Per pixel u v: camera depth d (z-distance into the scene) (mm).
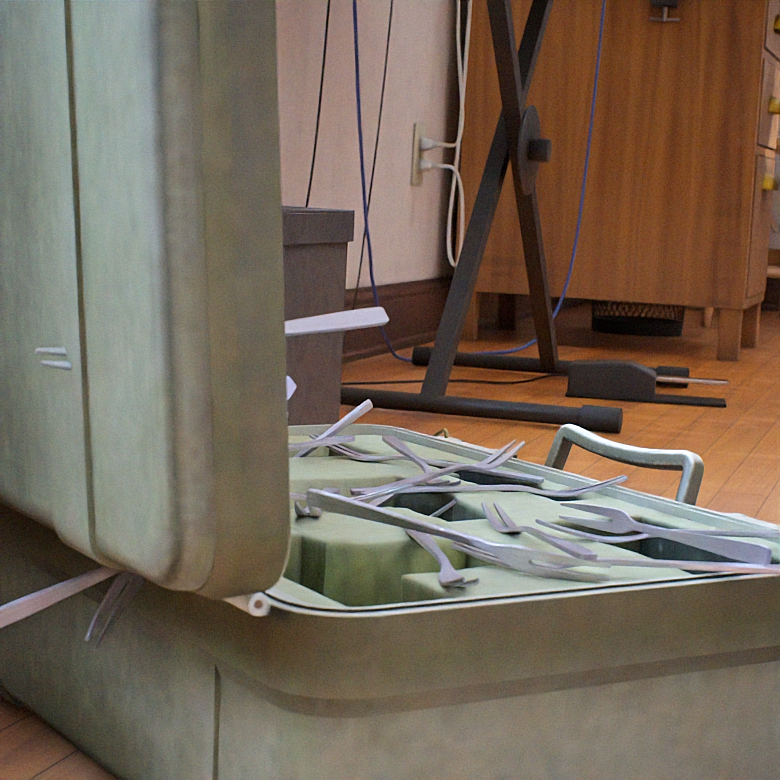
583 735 750
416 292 3355
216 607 730
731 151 3318
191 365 632
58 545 878
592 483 1017
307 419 1711
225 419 638
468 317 3509
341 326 755
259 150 629
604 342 3646
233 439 639
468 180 3476
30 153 718
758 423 2432
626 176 3382
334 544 838
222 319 632
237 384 636
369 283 3127
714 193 3335
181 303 628
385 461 1091
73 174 677
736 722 798
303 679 682
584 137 3399
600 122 3387
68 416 705
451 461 1106
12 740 926
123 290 651
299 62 2704
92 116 660
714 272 3348
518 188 2611
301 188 2759
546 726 739
